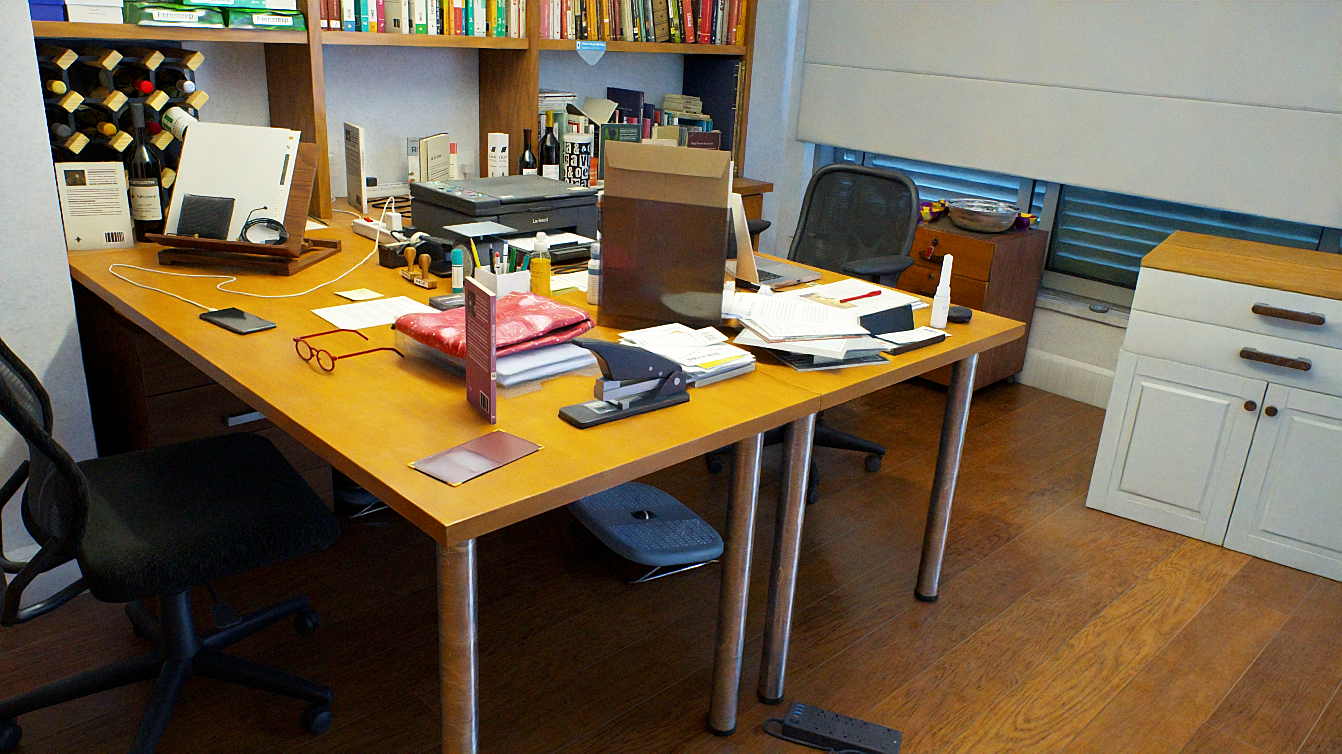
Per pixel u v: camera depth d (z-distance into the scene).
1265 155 3.312
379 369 1.739
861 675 2.203
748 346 1.983
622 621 2.344
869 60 4.315
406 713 1.998
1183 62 3.433
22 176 2.013
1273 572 2.748
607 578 2.518
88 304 2.380
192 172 2.340
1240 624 2.489
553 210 2.605
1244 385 2.730
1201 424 2.817
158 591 1.653
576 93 3.554
